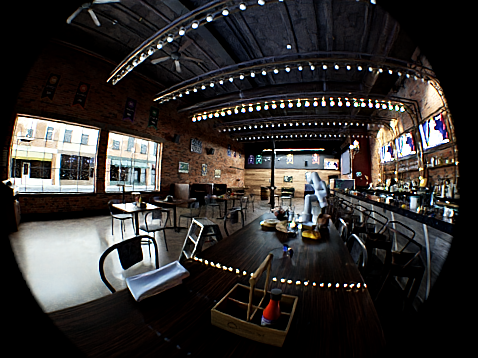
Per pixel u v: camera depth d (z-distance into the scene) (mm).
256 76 5758
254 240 1096
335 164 12205
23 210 1776
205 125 10168
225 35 3563
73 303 738
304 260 747
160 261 2223
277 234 1222
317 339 239
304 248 909
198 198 8462
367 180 8142
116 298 357
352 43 2759
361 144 8338
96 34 2277
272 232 1278
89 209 4066
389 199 1951
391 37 1196
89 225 3098
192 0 2168
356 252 762
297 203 9823
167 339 254
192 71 5448
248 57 4597
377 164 6767
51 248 1431
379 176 6057
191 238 2077
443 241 406
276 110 8981
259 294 434
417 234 863
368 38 2242
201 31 3025
